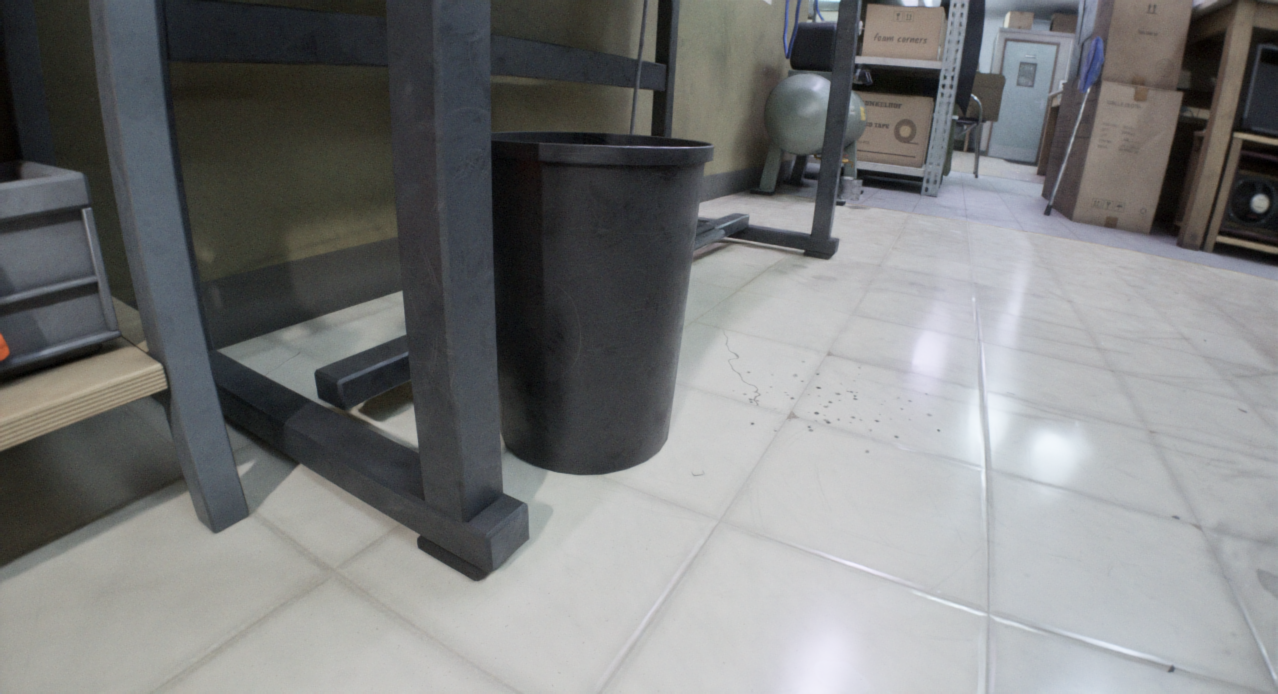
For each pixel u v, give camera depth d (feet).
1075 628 1.112
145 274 1.037
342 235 2.668
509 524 1.212
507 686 0.989
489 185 1.037
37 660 0.872
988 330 2.936
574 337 1.444
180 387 1.141
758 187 7.446
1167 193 8.815
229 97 2.054
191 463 1.196
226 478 1.272
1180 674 0.969
